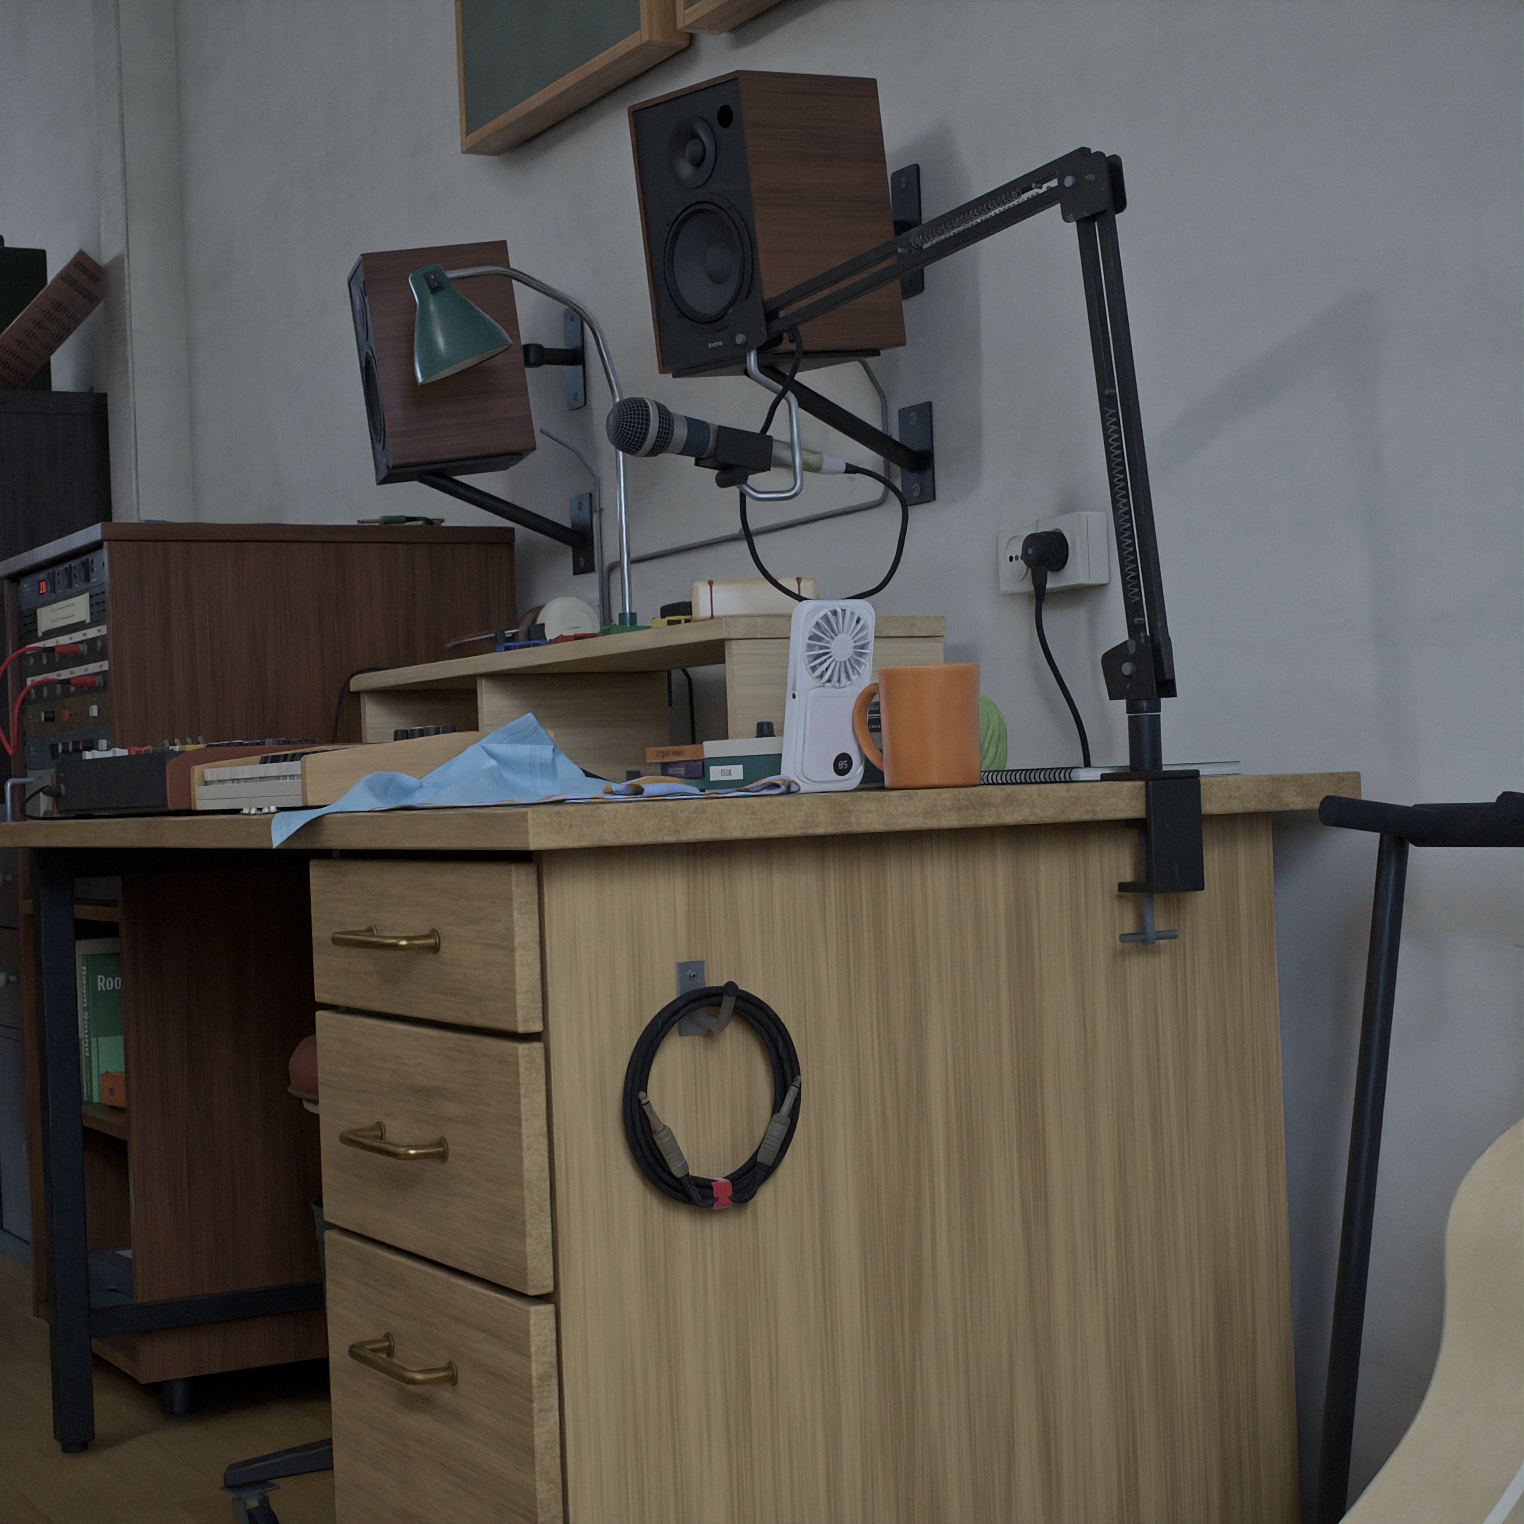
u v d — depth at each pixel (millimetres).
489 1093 1891
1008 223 2128
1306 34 2181
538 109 3350
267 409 4486
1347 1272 1920
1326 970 2197
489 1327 1905
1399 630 2109
